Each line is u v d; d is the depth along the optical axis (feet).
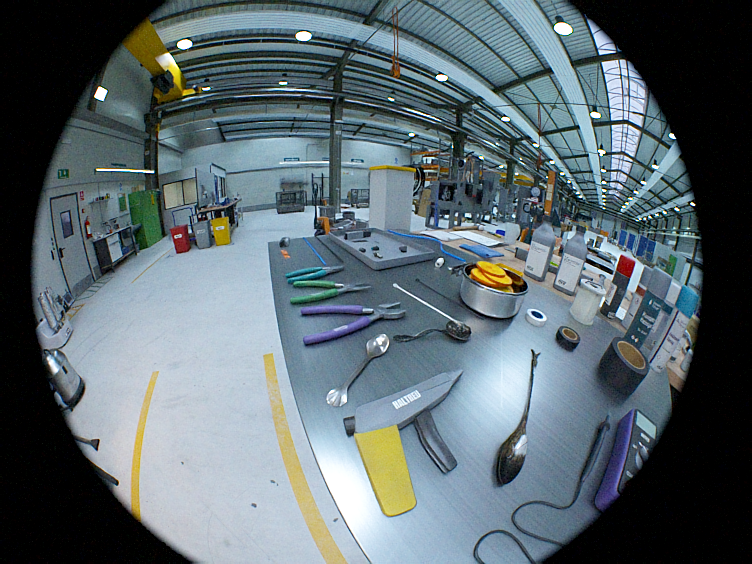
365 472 0.447
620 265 0.960
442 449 0.467
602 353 0.709
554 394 0.599
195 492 1.182
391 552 0.194
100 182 5.863
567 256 1.540
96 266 6.403
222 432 2.413
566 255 1.551
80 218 4.239
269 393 3.458
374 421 0.568
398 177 3.561
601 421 0.352
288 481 1.929
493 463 0.415
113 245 7.708
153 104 9.830
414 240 2.961
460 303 1.391
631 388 0.350
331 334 1.026
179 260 10.145
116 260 8.100
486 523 0.223
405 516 0.303
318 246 2.552
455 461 0.421
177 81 8.847
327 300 1.399
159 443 1.612
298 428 2.861
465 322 1.183
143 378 2.692
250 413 2.947
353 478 0.427
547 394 0.613
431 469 0.444
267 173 31.479
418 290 1.565
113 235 7.615
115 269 8.337
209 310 5.798
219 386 3.325
